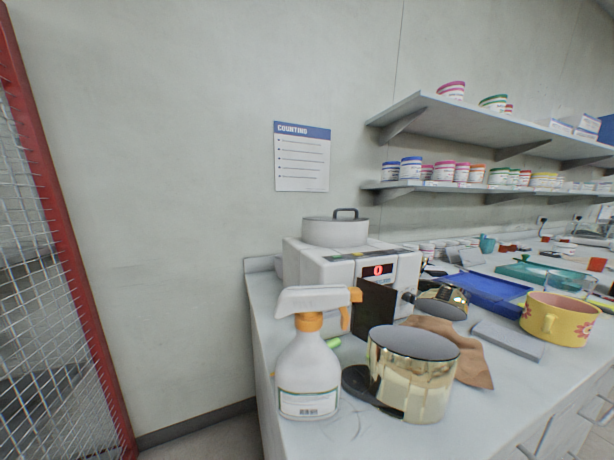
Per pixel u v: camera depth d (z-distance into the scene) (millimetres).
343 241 431
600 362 324
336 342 352
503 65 944
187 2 493
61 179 485
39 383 504
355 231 433
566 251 964
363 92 718
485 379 282
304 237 483
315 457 202
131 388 666
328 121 696
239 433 789
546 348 354
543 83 1088
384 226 910
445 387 219
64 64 444
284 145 657
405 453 206
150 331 645
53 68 439
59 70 443
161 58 500
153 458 711
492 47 892
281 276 648
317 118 680
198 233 628
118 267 571
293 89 630
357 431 225
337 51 651
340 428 228
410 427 229
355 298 212
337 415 242
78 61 450
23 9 406
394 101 774
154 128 527
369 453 205
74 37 440
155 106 517
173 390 723
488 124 731
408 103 578
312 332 216
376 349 233
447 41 798
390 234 936
